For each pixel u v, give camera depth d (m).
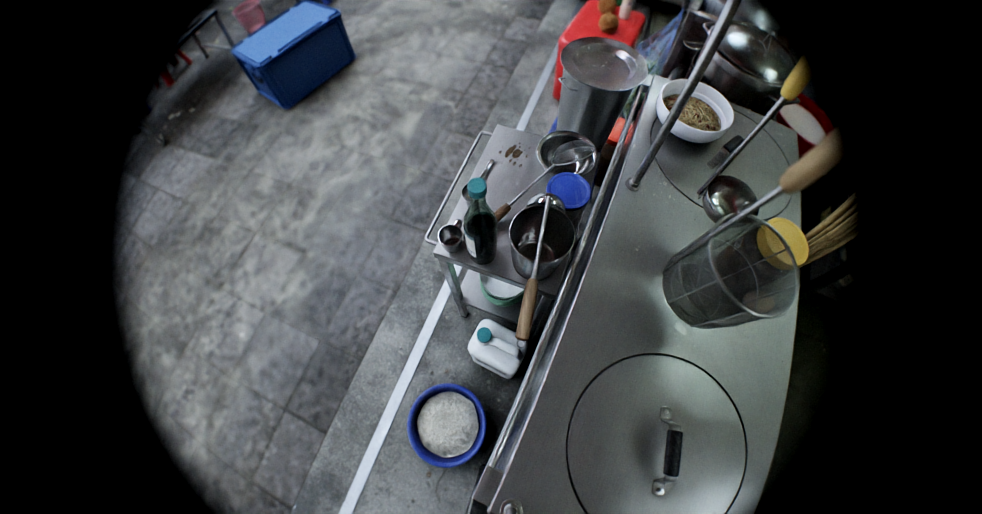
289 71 1.728
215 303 1.368
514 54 1.994
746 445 0.467
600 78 0.826
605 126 0.935
